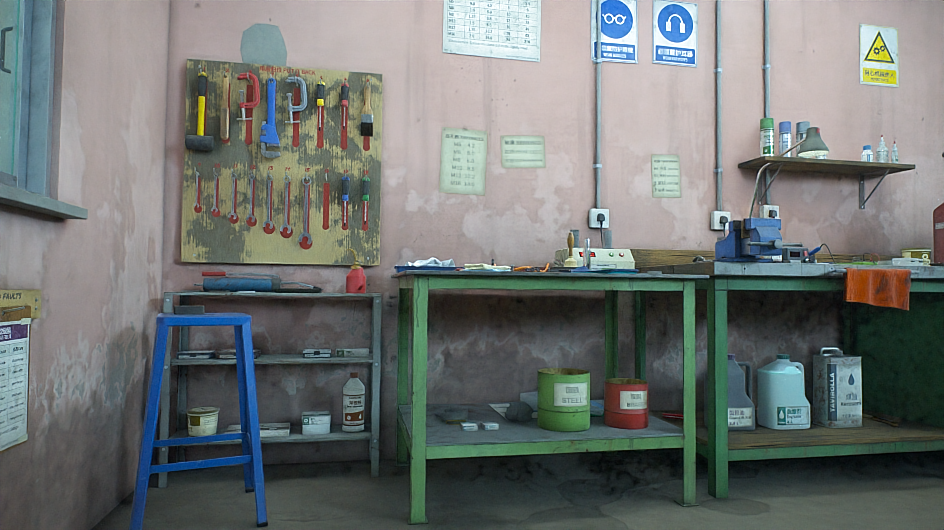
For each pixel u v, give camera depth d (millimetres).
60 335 1614
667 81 2938
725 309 2191
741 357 2966
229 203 2489
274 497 2121
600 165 2827
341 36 2637
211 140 2424
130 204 2102
